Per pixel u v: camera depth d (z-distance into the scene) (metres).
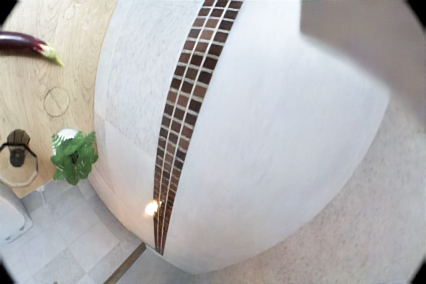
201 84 0.177
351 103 0.106
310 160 0.160
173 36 0.160
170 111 0.210
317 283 0.088
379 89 0.069
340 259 0.083
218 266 0.407
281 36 0.117
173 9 0.138
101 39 0.206
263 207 0.217
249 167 0.201
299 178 0.175
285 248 0.210
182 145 0.223
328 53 0.097
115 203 0.558
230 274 0.338
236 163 0.207
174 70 0.183
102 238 0.532
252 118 0.175
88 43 0.175
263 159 0.188
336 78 0.106
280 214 0.208
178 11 0.138
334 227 0.129
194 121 0.200
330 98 0.121
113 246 0.534
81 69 0.206
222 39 0.141
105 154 0.380
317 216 0.175
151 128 0.238
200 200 0.266
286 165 0.177
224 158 0.211
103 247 0.481
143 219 0.440
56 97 0.164
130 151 0.294
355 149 0.120
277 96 0.152
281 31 0.113
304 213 0.189
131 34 0.182
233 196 0.231
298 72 0.129
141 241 0.686
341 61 0.092
